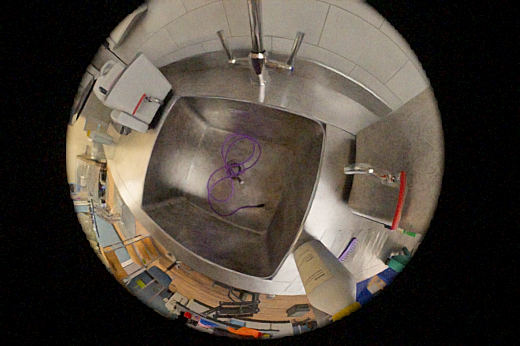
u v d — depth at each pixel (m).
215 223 0.308
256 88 0.217
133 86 0.115
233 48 0.182
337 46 0.098
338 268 0.053
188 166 0.385
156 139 0.217
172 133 0.270
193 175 0.392
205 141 0.420
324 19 0.058
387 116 0.077
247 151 0.397
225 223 0.331
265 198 0.355
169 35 0.112
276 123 0.259
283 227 0.216
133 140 0.229
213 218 0.335
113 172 0.217
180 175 0.347
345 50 0.096
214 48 0.183
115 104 0.088
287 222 0.209
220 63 0.231
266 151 0.392
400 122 0.052
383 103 0.131
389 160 0.071
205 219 0.307
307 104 0.199
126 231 0.899
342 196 0.153
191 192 0.377
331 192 0.158
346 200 0.150
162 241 0.150
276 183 0.364
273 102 0.205
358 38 0.055
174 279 0.675
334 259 0.073
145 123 0.197
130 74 0.090
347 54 0.101
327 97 0.201
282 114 0.215
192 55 0.205
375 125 0.105
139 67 0.103
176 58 0.209
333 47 0.105
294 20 0.083
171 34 0.111
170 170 0.293
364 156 0.127
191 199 0.371
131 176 0.198
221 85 0.229
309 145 0.246
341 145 0.174
